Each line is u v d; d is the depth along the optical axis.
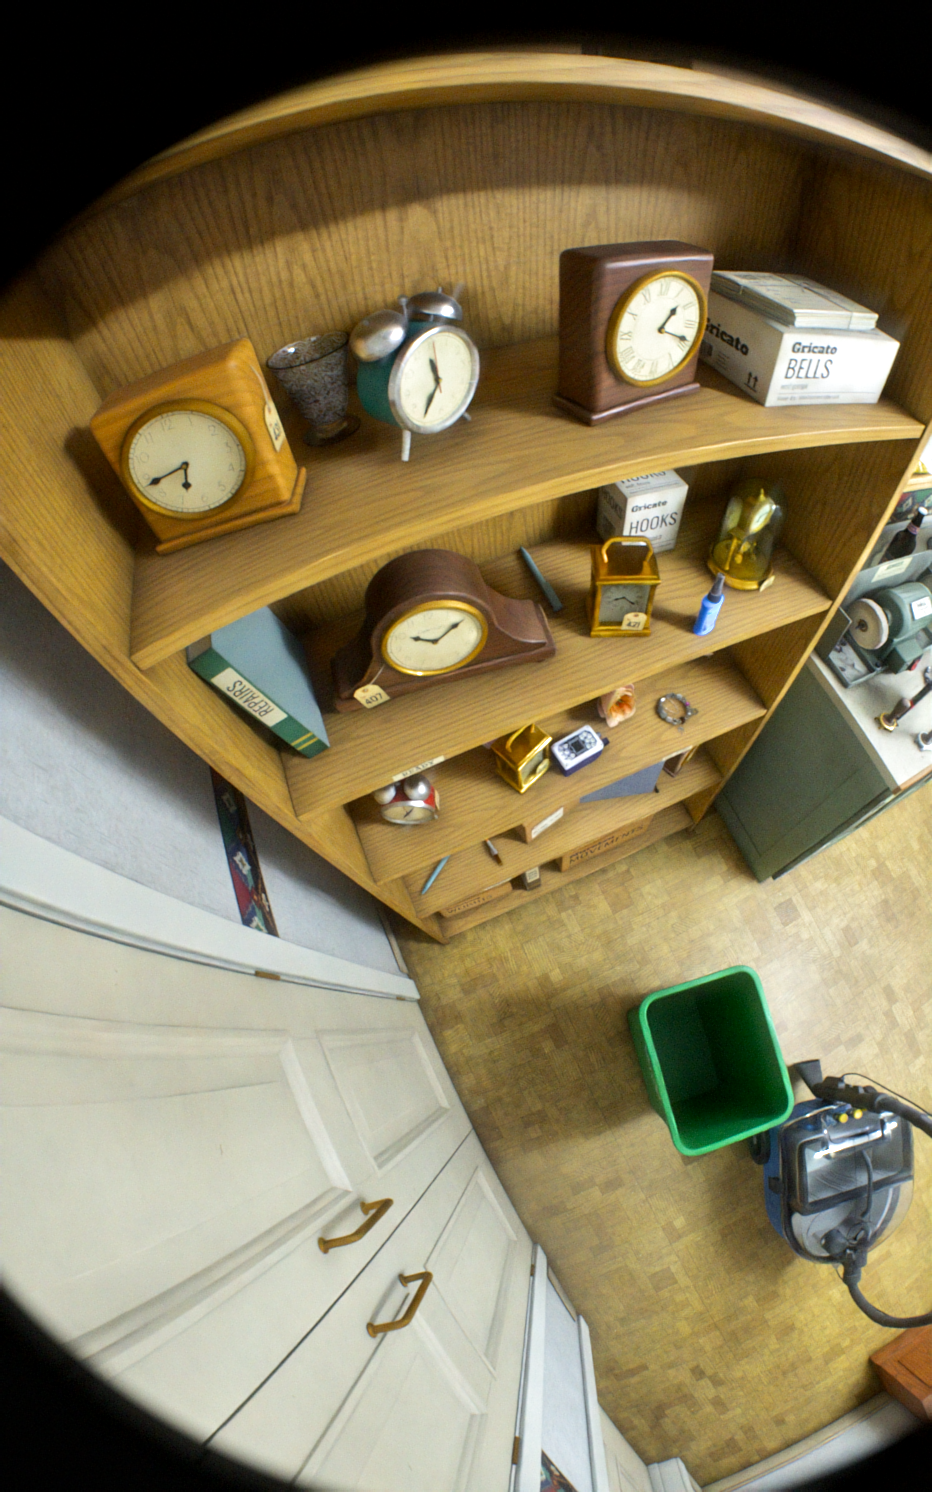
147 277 0.264
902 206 0.292
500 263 0.414
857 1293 0.936
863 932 1.701
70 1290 0.159
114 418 0.256
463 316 0.461
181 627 0.350
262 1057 0.622
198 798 0.743
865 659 1.061
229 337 0.366
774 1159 1.264
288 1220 0.453
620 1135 1.480
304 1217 0.479
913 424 0.473
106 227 0.196
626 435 0.425
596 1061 1.574
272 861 0.965
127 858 0.496
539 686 0.732
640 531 0.771
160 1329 0.194
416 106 0.192
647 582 0.661
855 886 1.766
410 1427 0.327
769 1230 1.320
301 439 0.441
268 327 0.379
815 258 0.447
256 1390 0.223
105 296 0.254
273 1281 0.350
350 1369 0.337
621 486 0.712
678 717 1.113
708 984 1.461
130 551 0.382
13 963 0.271
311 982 0.890
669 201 0.381
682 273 0.318
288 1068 0.666
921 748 0.995
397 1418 0.326
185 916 0.556
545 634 0.724
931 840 1.822
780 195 0.380
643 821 1.621
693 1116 1.309
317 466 0.419
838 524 0.706
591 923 1.743
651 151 0.316
